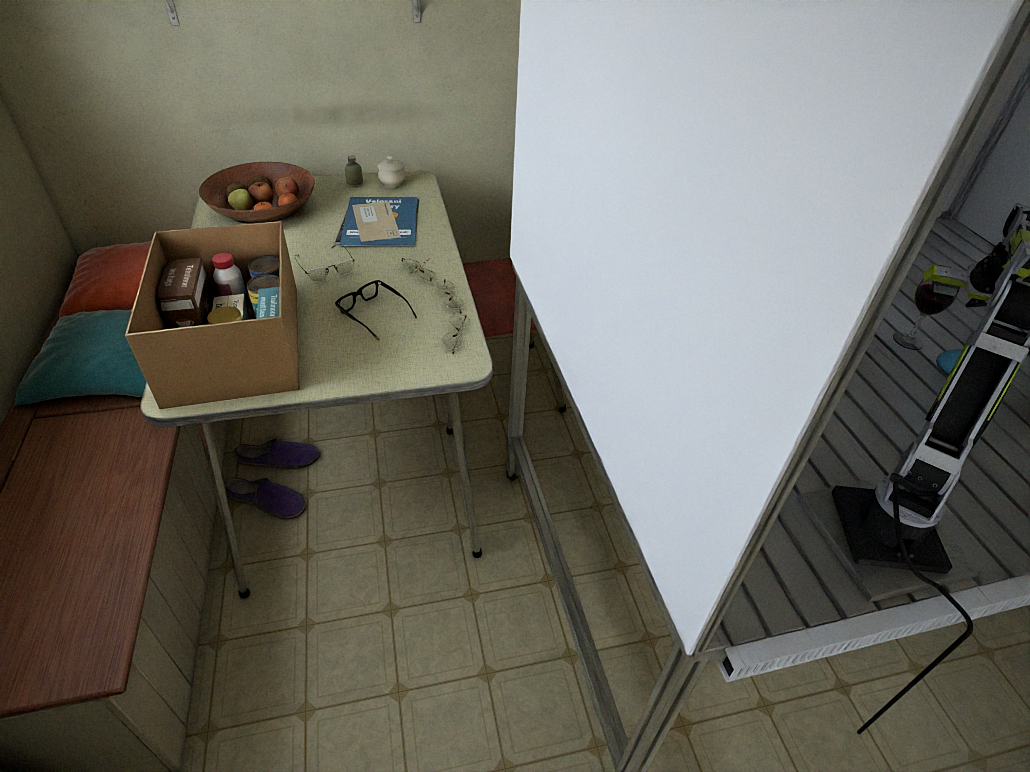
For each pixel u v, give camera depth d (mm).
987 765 1574
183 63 1926
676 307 781
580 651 1523
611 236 952
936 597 969
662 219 786
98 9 1792
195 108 2016
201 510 1875
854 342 511
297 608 1796
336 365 1447
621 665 1719
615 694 1662
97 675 1206
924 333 1470
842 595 961
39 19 1777
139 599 1322
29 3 1749
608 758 1550
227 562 1892
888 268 465
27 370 1715
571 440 2313
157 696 1408
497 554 1953
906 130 427
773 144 562
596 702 1444
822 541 1031
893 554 982
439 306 1629
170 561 1585
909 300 1559
